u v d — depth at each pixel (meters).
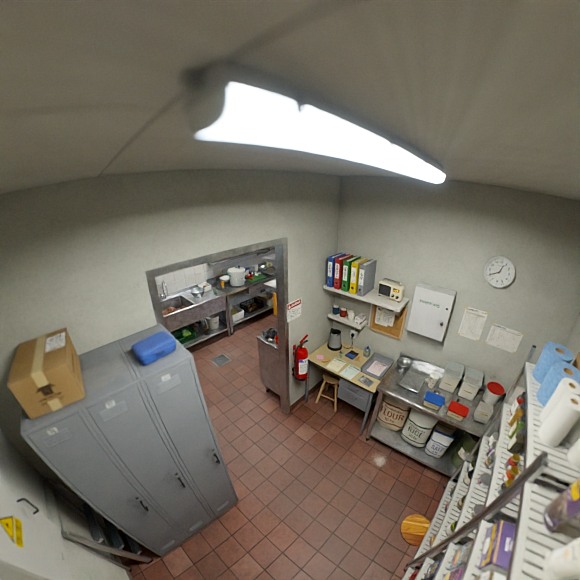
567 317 1.304
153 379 1.038
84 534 0.968
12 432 0.829
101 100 0.245
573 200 1.095
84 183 0.945
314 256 2.466
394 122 0.441
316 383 3.256
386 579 1.160
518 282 1.557
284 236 2.083
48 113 0.224
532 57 0.120
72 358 0.900
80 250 1.019
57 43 0.109
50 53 0.117
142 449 1.052
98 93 0.222
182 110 0.358
